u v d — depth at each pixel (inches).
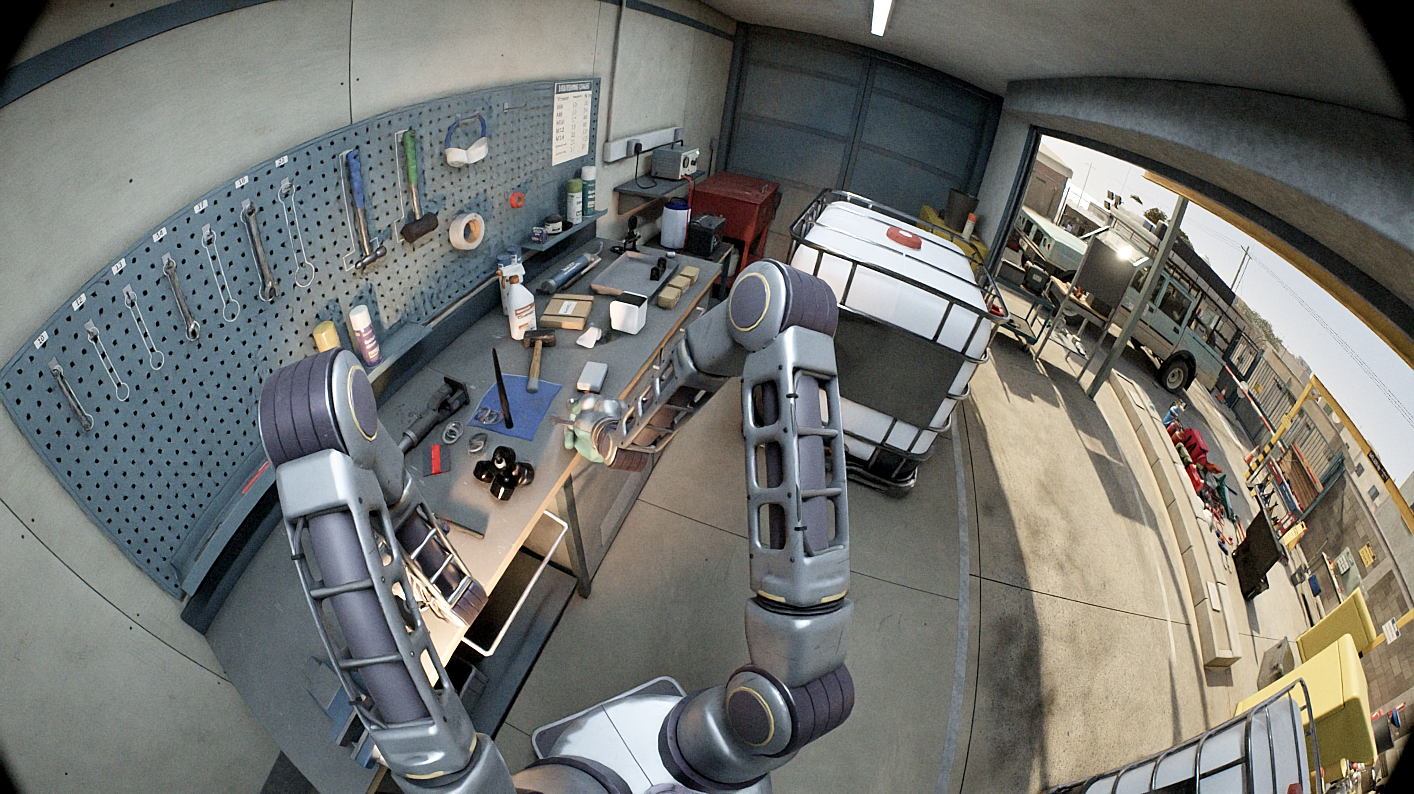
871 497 91.08
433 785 9.47
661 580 73.16
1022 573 78.61
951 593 74.93
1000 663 63.24
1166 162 24.17
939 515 89.07
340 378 11.02
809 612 17.07
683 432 98.45
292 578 28.07
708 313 23.53
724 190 118.50
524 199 58.70
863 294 68.40
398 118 30.76
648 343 60.06
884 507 89.44
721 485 89.34
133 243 8.55
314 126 22.22
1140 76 18.77
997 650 65.38
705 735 18.70
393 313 43.03
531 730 51.12
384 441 15.43
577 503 52.83
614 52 61.10
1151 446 115.53
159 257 11.48
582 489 53.13
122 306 8.96
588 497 56.00
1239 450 155.44
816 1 58.03
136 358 11.48
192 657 16.65
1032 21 25.22
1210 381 152.21
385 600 10.79
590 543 62.24
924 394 72.97
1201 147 13.20
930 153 116.19
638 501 84.26
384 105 28.79
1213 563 69.30
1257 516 65.33
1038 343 166.20
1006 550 83.15
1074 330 195.47
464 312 56.47
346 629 10.25
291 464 9.93
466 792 9.80
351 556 10.88
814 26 87.15
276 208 22.13
